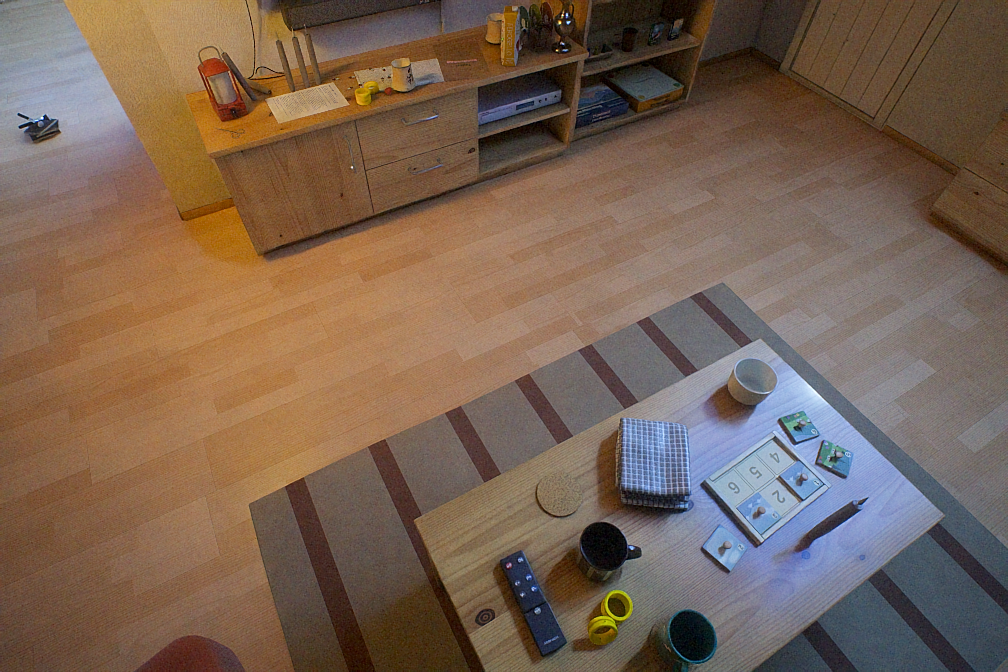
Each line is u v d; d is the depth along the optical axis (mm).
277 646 1358
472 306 2050
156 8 1757
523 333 1976
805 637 1386
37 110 2816
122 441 1688
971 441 1742
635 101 2717
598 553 1069
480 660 962
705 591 1038
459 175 2323
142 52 1822
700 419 1265
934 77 2537
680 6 2638
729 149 2705
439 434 1718
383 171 2120
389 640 1367
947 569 1492
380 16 2124
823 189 2526
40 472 1620
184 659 1046
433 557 1067
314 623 1386
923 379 1886
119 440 1689
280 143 1836
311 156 1926
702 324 2008
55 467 1631
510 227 2321
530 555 1073
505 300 2071
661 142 2729
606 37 2611
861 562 1075
